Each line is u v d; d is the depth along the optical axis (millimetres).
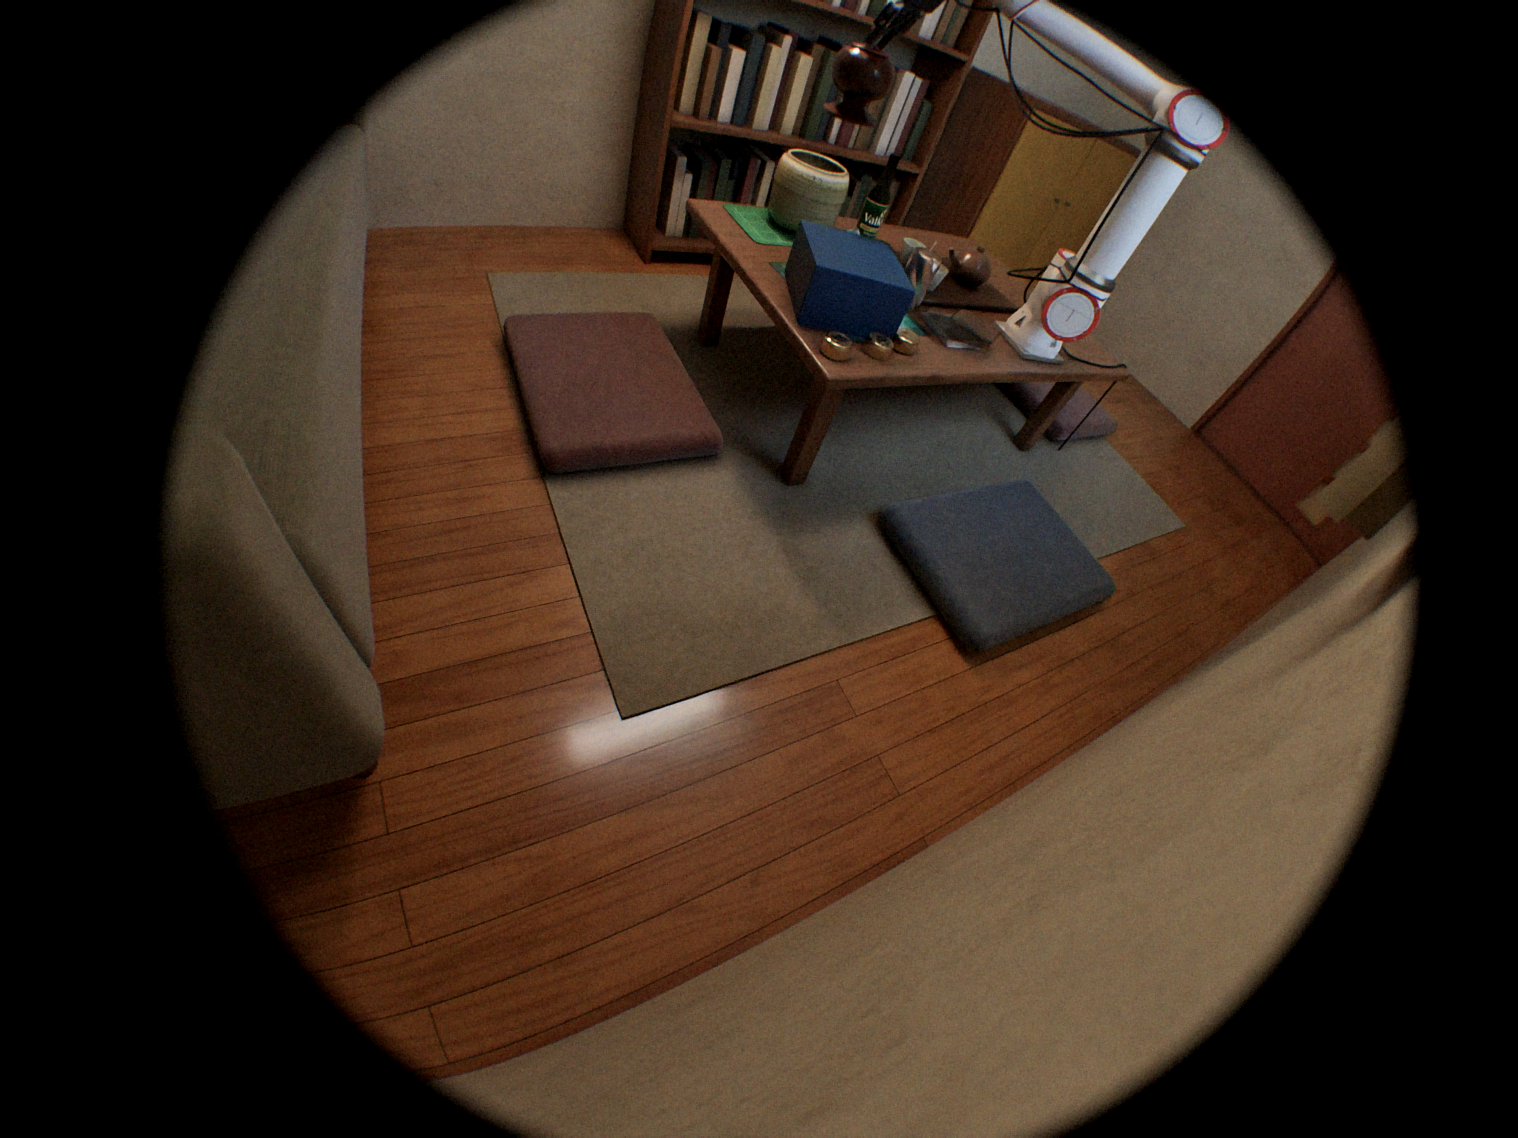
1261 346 1989
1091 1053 110
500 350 1303
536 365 1194
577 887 706
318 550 516
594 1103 256
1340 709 235
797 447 1219
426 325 1285
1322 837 134
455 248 1528
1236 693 520
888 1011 219
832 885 803
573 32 1310
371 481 980
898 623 1137
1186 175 2034
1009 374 1197
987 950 232
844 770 920
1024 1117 97
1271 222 1801
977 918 295
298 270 697
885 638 1114
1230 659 931
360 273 1061
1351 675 274
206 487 303
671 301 1642
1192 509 1866
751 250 1193
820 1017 257
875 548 1251
